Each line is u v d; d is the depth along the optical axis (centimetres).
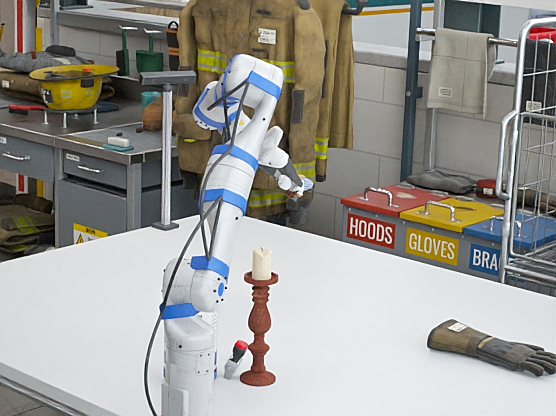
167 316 225.6
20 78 541.2
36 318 290.2
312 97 409.9
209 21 426.0
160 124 490.1
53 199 596.6
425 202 416.5
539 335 292.4
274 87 237.6
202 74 434.8
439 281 330.9
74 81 482.9
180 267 225.4
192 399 229.1
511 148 338.6
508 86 432.1
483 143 442.6
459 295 319.8
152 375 259.4
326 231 497.8
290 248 356.0
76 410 249.8
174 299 225.4
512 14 970.4
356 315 301.7
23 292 308.2
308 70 406.2
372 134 474.6
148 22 545.5
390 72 464.2
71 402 248.7
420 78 455.8
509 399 254.0
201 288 222.7
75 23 568.7
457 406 249.6
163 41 541.1
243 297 311.7
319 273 333.8
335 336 286.8
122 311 297.7
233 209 229.3
